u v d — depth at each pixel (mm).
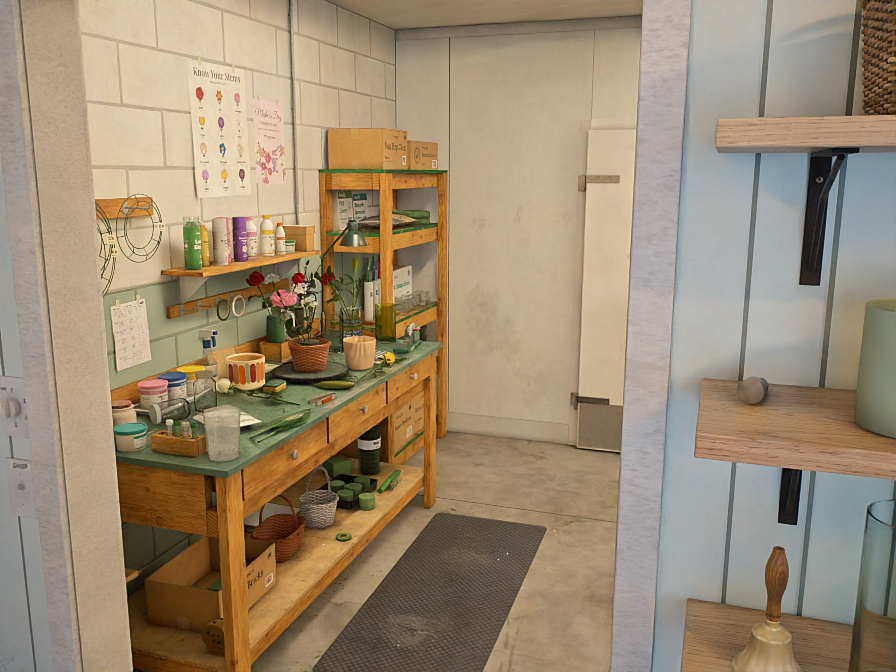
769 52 986
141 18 3039
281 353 3834
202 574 3216
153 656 2726
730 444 839
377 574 3668
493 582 3580
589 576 3655
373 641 3128
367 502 3859
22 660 1622
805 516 1074
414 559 3790
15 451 1522
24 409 1487
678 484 1121
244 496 2594
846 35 956
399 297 5190
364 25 4858
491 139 5221
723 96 1011
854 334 1013
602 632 3210
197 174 3409
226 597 2575
